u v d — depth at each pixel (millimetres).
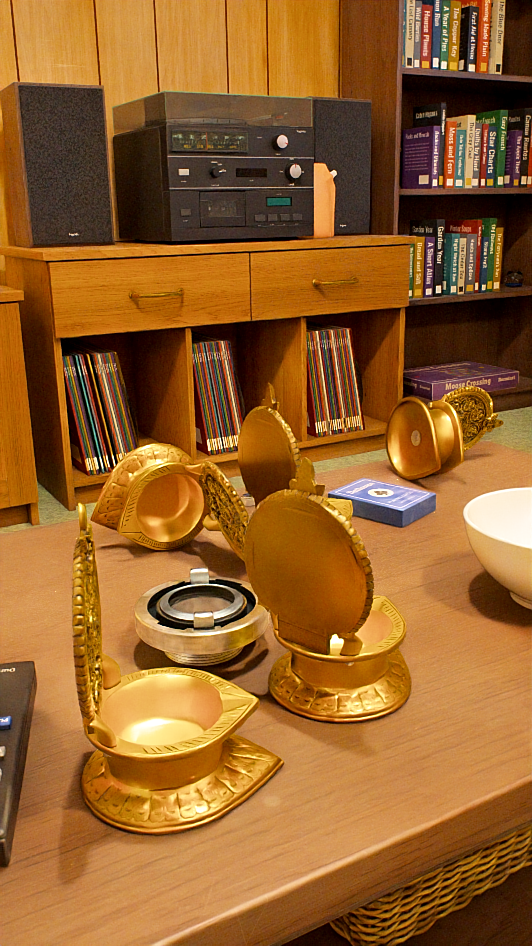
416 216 3030
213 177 2142
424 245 2799
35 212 2105
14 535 851
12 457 1997
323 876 413
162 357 2374
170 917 388
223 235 2196
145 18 2433
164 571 759
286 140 2191
